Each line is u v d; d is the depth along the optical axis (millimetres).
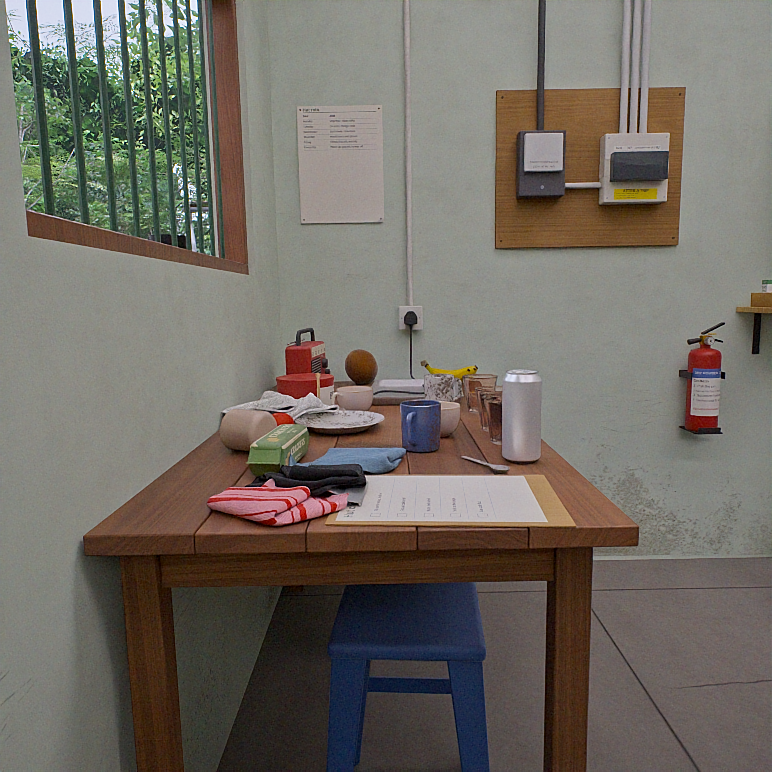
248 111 1810
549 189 2152
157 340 1060
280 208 2230
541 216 2220
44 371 709
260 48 2006
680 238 2250
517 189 2177
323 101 2180
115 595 882
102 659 839
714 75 2172
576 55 2162
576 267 2263
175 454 1140
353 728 1061
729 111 2189
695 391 2225
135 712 859
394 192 2224
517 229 2226
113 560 877
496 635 1893
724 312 2288
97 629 826
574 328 2294
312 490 882
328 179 2211
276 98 2178
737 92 2180
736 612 2005
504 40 2154
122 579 832
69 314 767
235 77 1758
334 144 2194
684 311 2287
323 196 2219
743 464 2368
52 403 725
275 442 1007
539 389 1049
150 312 1031
